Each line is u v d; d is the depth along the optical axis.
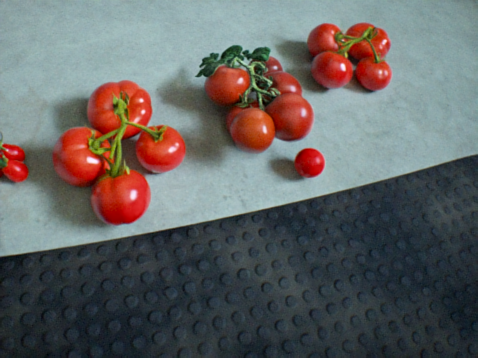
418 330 0.349
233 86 0.505
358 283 0.384
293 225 0.429
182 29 0.682
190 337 0.332
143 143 0.447
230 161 0.494
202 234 0.413
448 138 0.566
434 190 0.481
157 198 0.445
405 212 0.453
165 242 0.402
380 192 0.476
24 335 0.314
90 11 0.688
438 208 0.461
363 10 0.809
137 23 0.679
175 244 0.401
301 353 0.330
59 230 0.401
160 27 0.678
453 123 0.592
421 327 0.352
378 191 0.478
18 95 0.529
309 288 0.377
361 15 0.793
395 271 0.396
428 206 0.462
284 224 0.430
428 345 0.338
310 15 0.766
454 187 0.487
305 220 0.436
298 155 0.477
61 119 0.509
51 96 0.536
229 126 0.505
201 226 0.422
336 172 0.499
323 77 0.581
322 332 0.345
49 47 0.608
